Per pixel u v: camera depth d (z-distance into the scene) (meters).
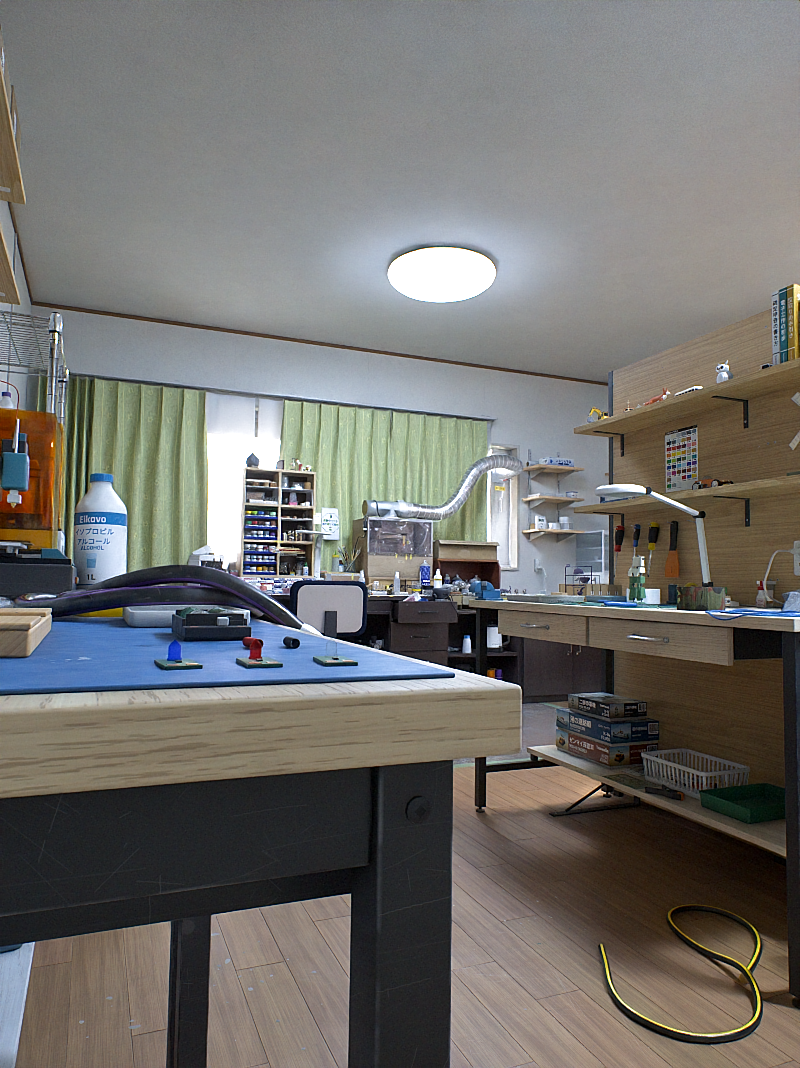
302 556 4.661
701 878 1.971
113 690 0.239
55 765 0.209
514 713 0.266
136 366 4.565
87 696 0.228
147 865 0.235
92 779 0.213
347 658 0.317
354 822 0.262
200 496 4.611
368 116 2.582
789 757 1.404
